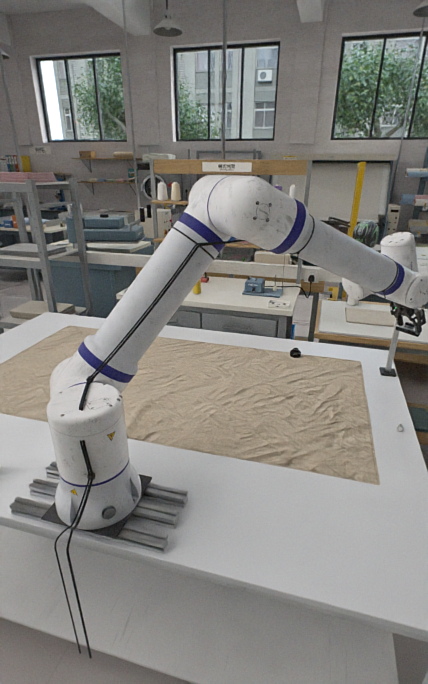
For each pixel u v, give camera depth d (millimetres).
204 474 1068
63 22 6549
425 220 6065
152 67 6409
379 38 5658
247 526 913
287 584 785
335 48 5718
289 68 5965
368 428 1268
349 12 5514
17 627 1411
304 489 1022
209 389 1484
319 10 5223
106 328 944
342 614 766
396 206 5636
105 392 855
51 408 795
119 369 939
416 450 1172
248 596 1300
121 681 1266
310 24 5637
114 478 855
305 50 5775
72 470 814
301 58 5826
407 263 1216
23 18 6690
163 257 917
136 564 1401
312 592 771
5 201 2642
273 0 5687
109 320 948
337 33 5643
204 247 917
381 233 5974
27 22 6699
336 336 1935
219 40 6061
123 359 948
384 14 5423
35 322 2119
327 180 6104
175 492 970
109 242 3036
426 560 838
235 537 885
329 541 878
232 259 6910
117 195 7513
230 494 1003
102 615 1239
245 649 1156
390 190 6258
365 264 965
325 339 1988
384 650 1157
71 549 1453
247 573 806
